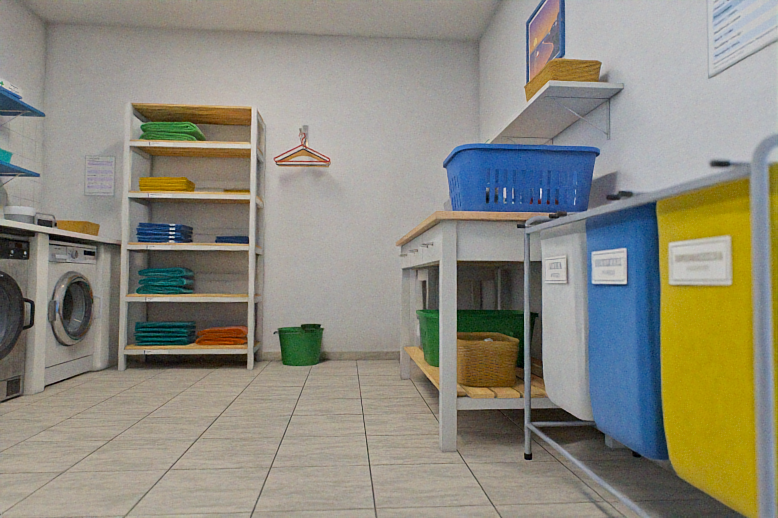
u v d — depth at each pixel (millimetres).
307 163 4060
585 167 1962
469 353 2003
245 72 4050
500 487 1545
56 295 2970
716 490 945
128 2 3644
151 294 3583
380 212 4090
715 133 1496
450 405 1867
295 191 4043
